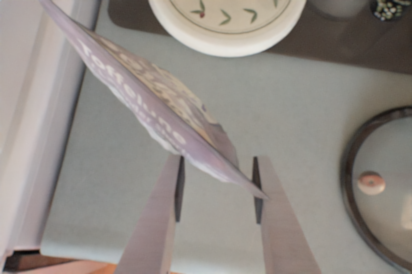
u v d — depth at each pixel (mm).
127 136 456
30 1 420
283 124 475
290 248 142
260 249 435
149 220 155
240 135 468
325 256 438
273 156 464
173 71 483
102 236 425
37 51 400
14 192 359
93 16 494
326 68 500
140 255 140
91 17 487
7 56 402
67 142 467
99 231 426
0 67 398
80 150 448
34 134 374
